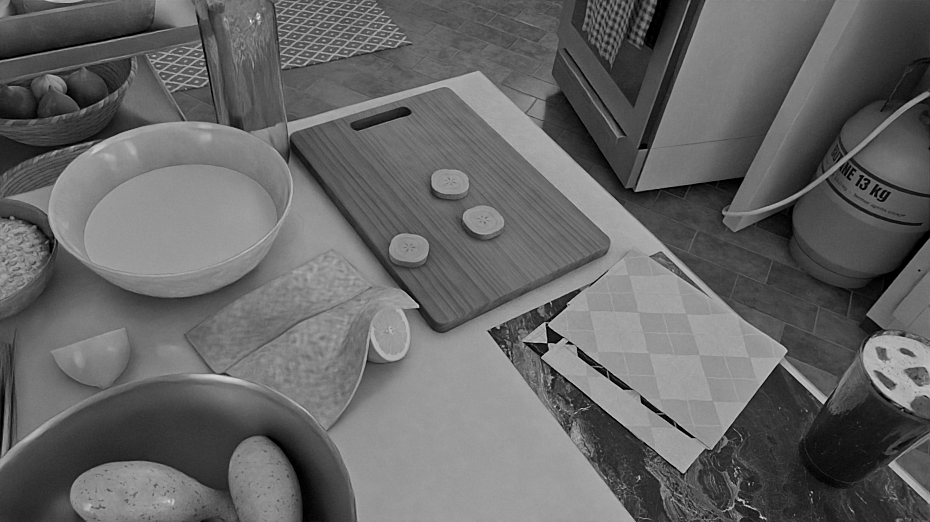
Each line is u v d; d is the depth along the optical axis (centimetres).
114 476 50.6
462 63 254.0
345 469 53.9
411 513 62.5
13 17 79.0
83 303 74.0
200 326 72.7
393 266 79.1
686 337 78.1
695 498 66.0
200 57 239.7
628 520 64.0
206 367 70.3
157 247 73.5
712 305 81.0
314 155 90.4
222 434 60.5
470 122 98.2
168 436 60.0
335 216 86.0
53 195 70.7
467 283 78.5
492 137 96.5
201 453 60.8
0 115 124.8
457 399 70.6
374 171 89.5
